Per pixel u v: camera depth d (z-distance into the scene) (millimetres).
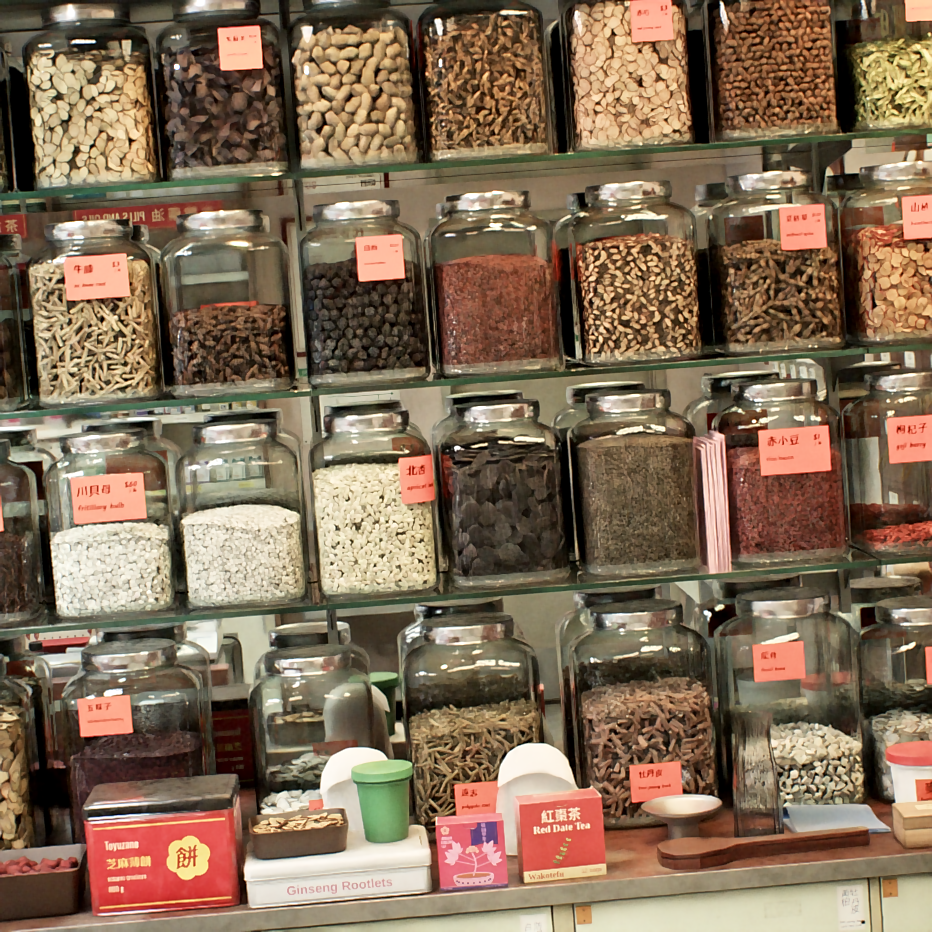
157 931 3484
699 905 3542
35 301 3700
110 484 3706
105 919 3505
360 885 3511
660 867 3572
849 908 3554
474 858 3522
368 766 3620
